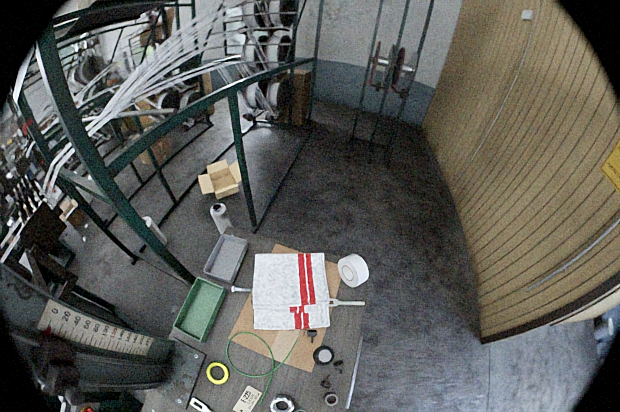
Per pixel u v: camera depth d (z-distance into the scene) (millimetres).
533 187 872
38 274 266
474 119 1708
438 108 2741
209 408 262
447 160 2341
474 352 951
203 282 461
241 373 332
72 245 1099
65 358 67
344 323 437
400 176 2221
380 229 1662
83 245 1142
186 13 2354
